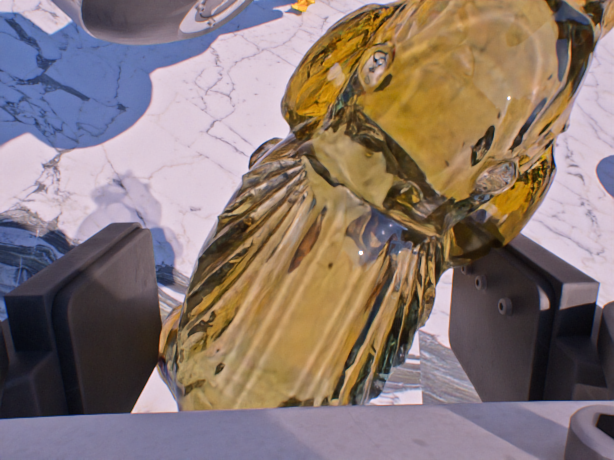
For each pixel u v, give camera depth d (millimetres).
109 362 77
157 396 294
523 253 76
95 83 446
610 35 472
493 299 82
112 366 79
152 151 401
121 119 421
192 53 467
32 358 62
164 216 365
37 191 380
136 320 90
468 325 95
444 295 327
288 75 449
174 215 366
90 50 472
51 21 497
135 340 89
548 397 68
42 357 62
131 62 461
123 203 372
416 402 290
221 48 471
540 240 349
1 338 58
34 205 373
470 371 95
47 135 412
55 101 434
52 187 382
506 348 77
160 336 105
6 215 368
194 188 379
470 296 94
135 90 440
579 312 65
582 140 400
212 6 176
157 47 473
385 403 290
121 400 82
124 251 85
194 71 453
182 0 154
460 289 100
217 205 370
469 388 294
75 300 66
